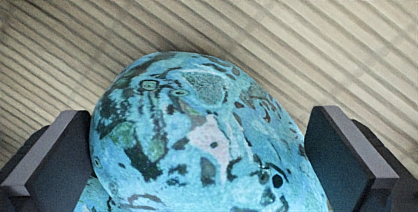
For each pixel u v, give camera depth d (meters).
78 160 0.085
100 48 0.135
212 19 0.119
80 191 0.086
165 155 0.073
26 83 0.153
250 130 0.085
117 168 0.080
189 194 0.074
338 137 0.076
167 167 0.073
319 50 0.115
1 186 0.062
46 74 0.148
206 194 0.075
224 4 0.115
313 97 0.124
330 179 0.082
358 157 0.068
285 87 0.125
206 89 0.093
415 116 0.119
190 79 0.093
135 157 0.075
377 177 0.062
